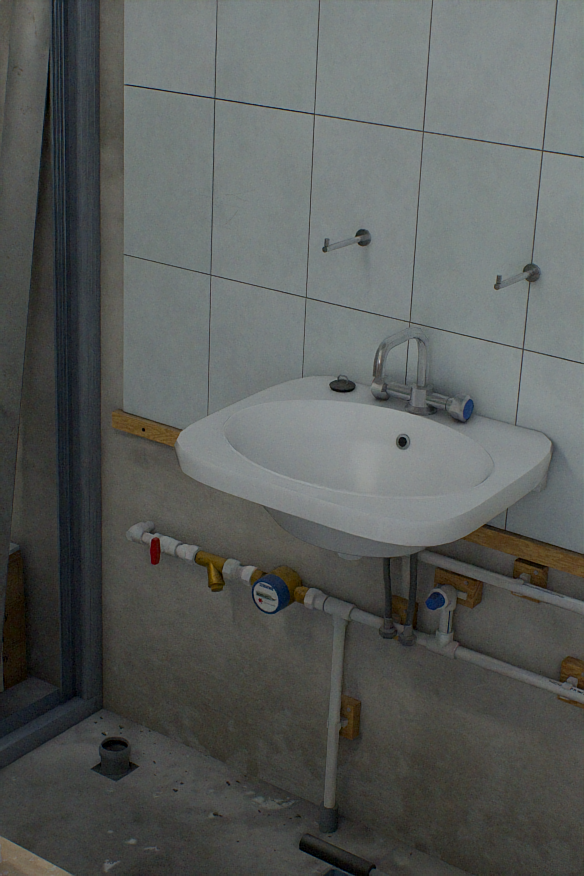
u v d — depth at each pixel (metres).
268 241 2.543
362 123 2.372
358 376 2.510
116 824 2.768
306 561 2.702
